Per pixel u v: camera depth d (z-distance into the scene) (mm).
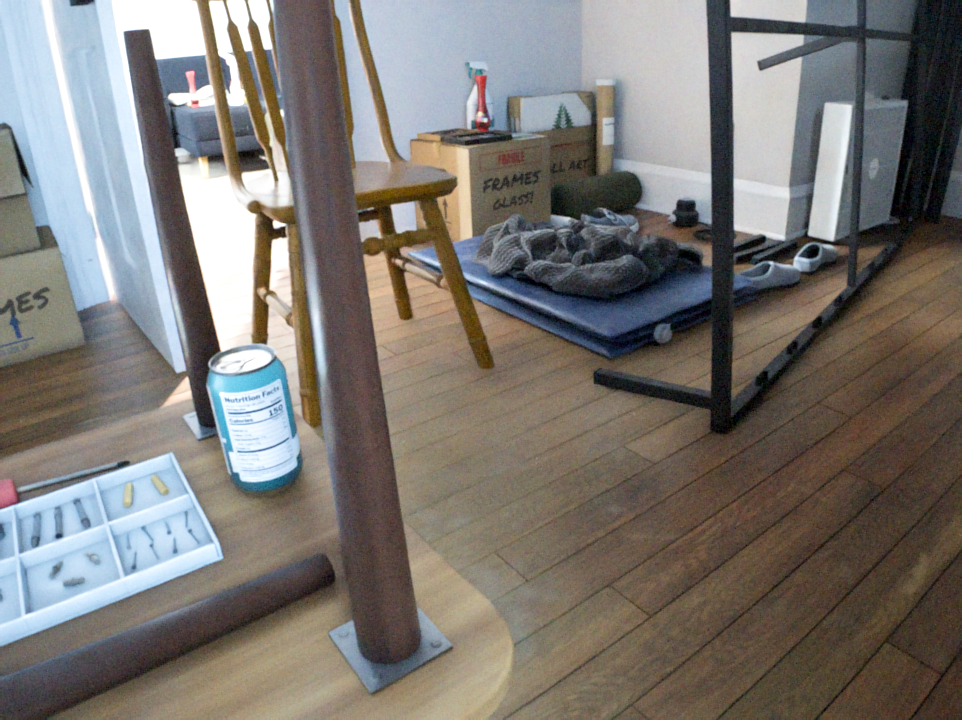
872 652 836
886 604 909
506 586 992
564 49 3061
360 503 360
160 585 481
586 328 1692
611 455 1294
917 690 774
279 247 2704
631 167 3073
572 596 968
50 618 439
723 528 1085
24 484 601
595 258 1950
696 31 2604
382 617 395
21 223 1691
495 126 2977
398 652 410
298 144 286
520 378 1599
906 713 747
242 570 496
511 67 2924
